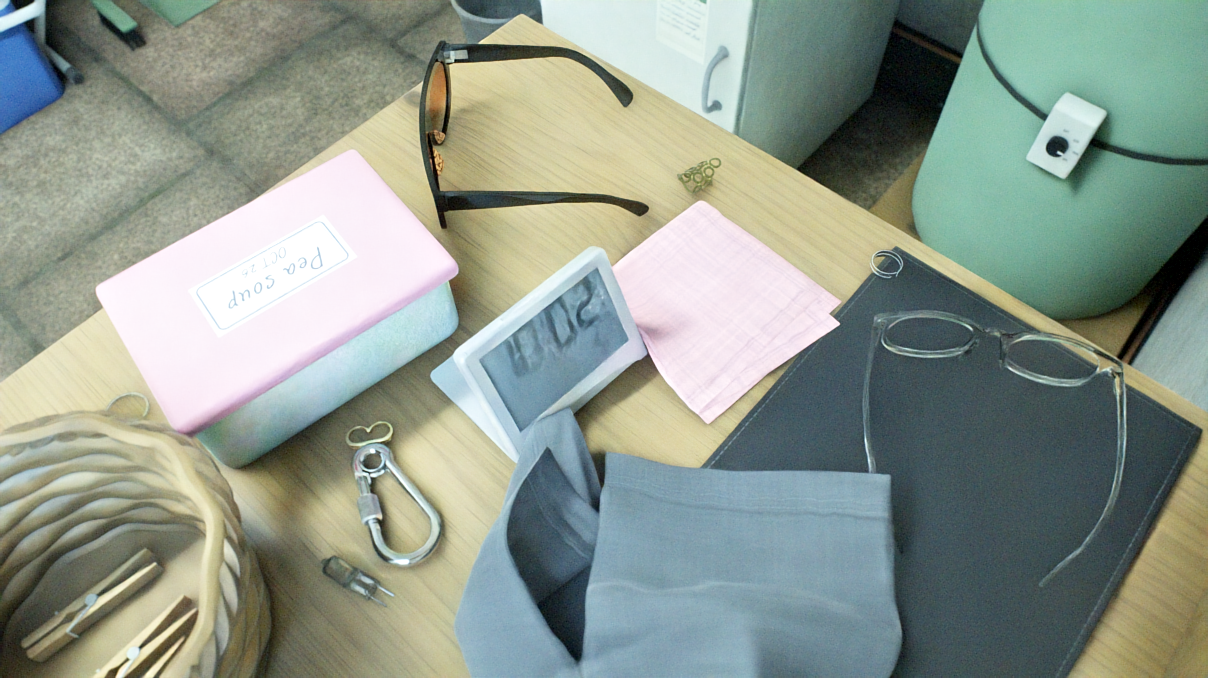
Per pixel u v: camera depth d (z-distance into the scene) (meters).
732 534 0.456
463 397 0.508
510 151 0.619
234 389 0.433
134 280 0.471
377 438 0.497
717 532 0.457
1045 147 1.141
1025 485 0.471
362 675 0.426
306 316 0.456
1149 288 1.510
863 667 0.406
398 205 0.497
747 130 1.480
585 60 0.617
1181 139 1.097
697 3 1.299
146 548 0.454
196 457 0.384
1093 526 0.457
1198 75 1.016
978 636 0.427
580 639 0.427
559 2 1.525
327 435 0.498
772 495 0.464
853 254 0.564
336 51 2.074
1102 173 1.180
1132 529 0.456
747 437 0.489
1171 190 1.178
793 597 0.420
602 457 0.488
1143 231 1.255
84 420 0.390
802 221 0.579
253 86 2.014
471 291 0.552
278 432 0.478
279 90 2.003
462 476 0.483
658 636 0.408
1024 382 0.506
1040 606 0.435
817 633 0.402
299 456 0.491
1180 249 1.556
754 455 0.483
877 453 0.483
